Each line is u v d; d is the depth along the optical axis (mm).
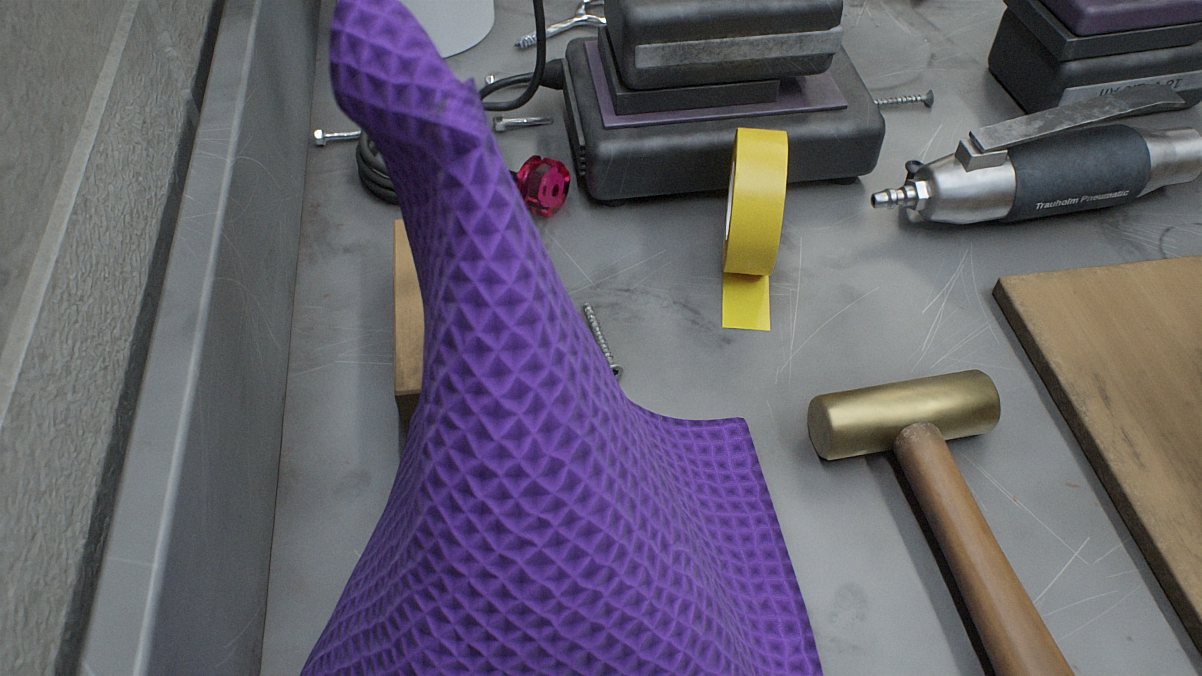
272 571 373
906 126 566
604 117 491
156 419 298
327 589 368
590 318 457
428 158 238
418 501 269
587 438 264
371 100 238
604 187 498
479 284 238
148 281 383
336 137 548
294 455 409
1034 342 440
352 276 480
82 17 348
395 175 274
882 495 397
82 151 339
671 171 497
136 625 253
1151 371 427
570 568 267
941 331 458
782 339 454
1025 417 424
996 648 336
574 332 266
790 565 373
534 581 265
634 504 284
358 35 234
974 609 348
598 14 647
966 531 362
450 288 244
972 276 483
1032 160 480
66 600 287
